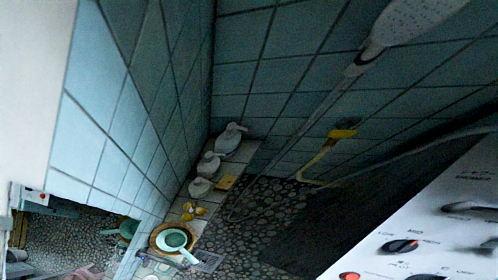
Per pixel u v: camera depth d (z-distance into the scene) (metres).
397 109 0.425
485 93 0.349
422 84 0.361
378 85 0.384
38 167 0.230
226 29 0.355
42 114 0.200
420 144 0.495
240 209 1.061
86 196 0.334
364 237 0.439
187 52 0.335
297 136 0.605
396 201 0.423
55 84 0.193
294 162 0.766
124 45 0.229
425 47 0.306
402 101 0.404
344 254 0.462
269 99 0.488
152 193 0.591
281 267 0.721
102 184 0.353
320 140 0.593
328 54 0.353
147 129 0.370
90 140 0.270
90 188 0.336
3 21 0.141
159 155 0.479
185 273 1.317
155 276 0.990
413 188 0.404
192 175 0.806
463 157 0.349
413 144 0.507
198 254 1.238
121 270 0.817
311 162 0.563
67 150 0.248
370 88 0.394
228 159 0.731
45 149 0.225
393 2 0.198
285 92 0.459
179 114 0.441
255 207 1.026
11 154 0.197
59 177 0.262
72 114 0.225
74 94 0.214
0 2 0.134
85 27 0.185
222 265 1.186
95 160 0.301
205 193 0.747
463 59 0.309
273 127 0.591
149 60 0.274
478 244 0.366
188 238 0.871
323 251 0.548
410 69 0.342
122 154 0.350
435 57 0.316
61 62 0.187
